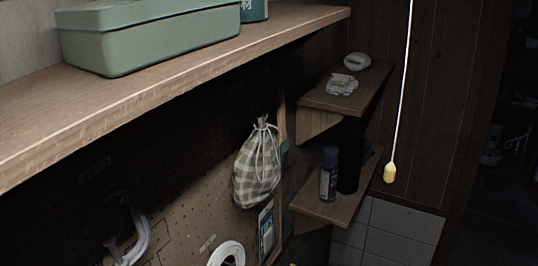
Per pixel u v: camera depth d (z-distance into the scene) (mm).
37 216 340
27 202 326
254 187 703
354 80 1089
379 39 1375
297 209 1168
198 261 681
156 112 503
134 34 282
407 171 1534
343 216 1111
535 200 2673
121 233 475
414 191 1550
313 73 1156
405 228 1654
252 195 714
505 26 1063
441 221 1522
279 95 805
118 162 451
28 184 325
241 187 681
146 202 516
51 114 217
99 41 266
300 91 1035
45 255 354
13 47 307
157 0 292
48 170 349
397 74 1390
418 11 1239
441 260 1598
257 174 675
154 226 541
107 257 454
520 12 2838
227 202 746
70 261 392
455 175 1402
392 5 1288
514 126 3297
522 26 2880
